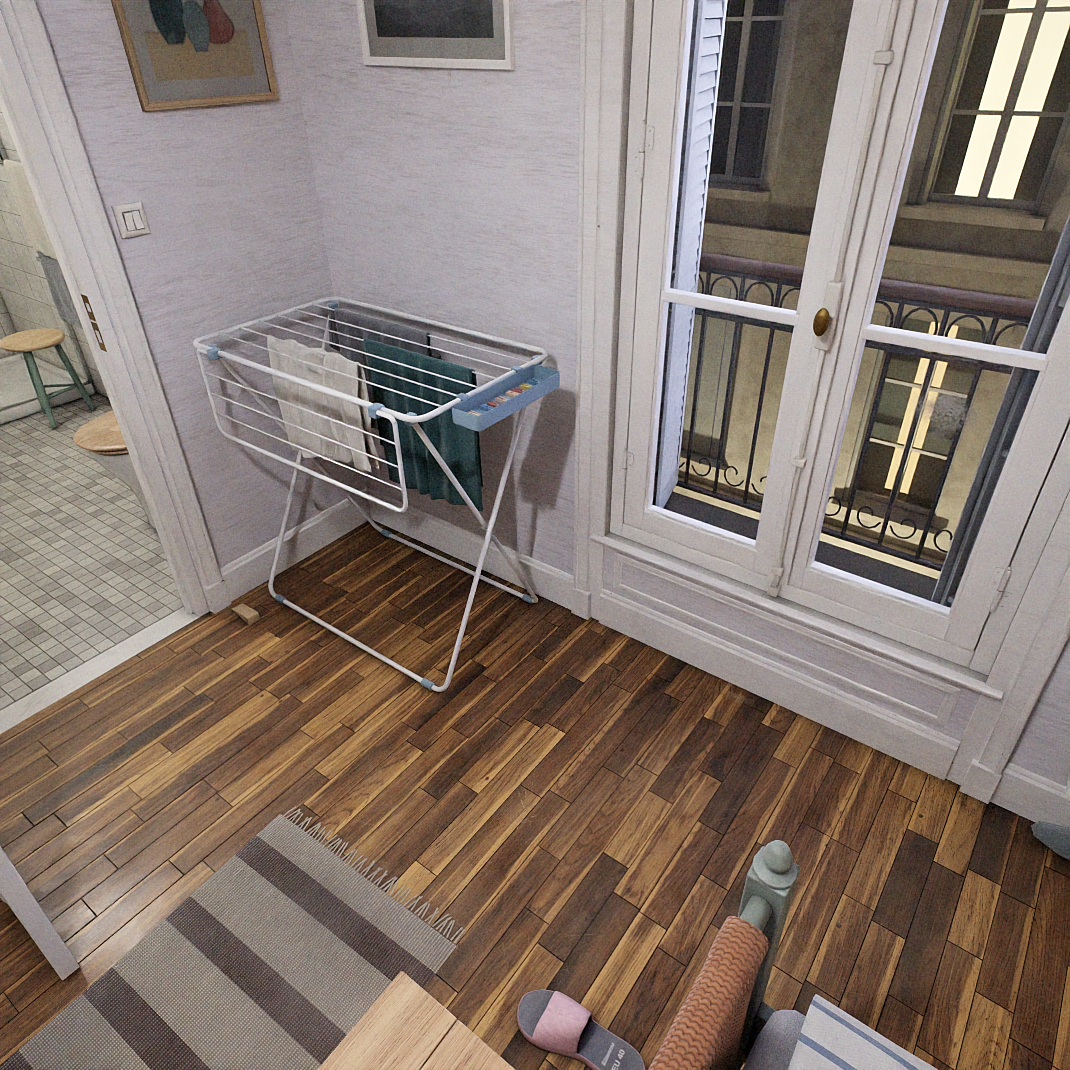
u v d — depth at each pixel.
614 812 1.993
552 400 2.300
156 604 2.737
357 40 2.128
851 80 1.503
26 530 3.149
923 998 1.618
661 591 2.392
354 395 2.155
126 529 3.145
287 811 2.012
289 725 2.256
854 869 1.856
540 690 2.356
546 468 2.448
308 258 2.557
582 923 1.753
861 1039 1.056
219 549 2.647
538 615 2.653
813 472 1.928
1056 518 1.642
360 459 2.272
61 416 4.055
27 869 1.894
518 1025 1.572
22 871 1.890
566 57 1.791
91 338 2.132
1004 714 1.873
